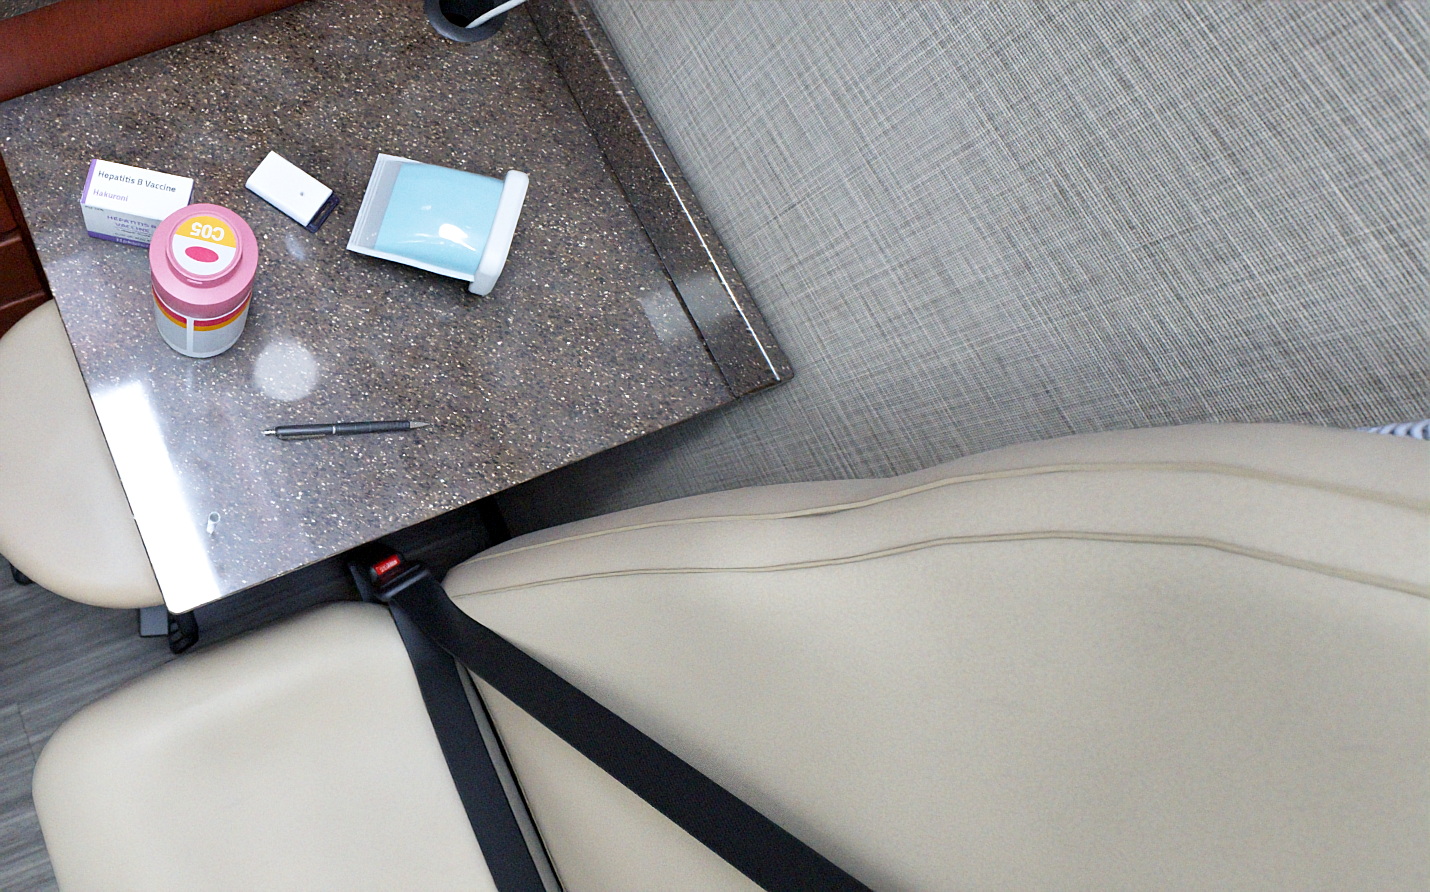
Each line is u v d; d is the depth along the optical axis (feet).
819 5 1.847
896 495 1.471
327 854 2.988
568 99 2.640
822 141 1.954
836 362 2.130
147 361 2.459
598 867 2.526
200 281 1.995
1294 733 1.022
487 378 2.443
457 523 4.751
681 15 2.212
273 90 2.651
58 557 3.020
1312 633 0.965
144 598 3.015
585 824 2.521
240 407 2.427
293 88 2.652
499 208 2.313
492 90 2.648
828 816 1.742
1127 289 1.493
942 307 1.821
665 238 2.465
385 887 2.950
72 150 2.608
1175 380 1.472
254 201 2.568
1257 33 1.233
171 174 2.589
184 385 2.442
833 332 2.107
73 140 2.616
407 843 2.955
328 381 2.443
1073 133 1.488
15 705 4.547
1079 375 1.613
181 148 2.608
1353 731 0.969
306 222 2.515
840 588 1.512
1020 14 1.501
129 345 2.470
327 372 2.449
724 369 2.422
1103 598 1.160
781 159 2.075
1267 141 1.262
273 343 2.469
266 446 2.402
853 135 1.877
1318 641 0.963
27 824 4.417
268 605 4.657
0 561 4.715
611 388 2.435
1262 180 1.281
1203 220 1.363
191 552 2.337
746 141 2.156
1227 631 1.043
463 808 2.953
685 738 2.072
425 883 2.927
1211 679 1.081
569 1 2.509
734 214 2.275
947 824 1.505
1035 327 1.658
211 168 2.593
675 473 2.921
